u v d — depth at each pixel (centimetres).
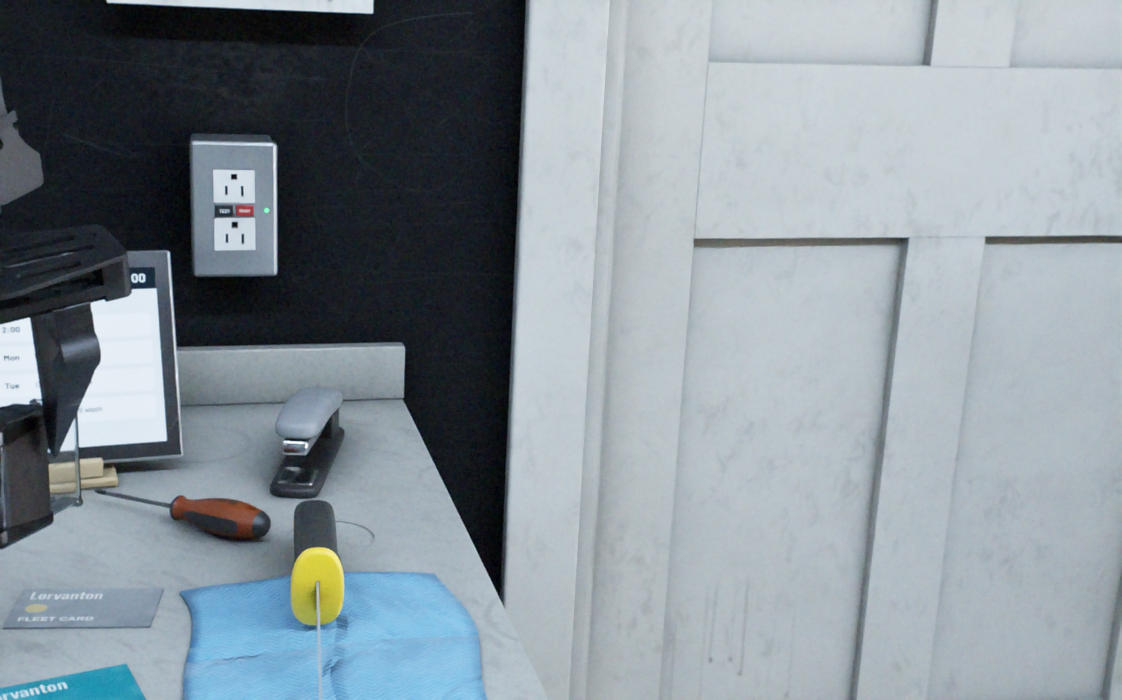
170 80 129.1
